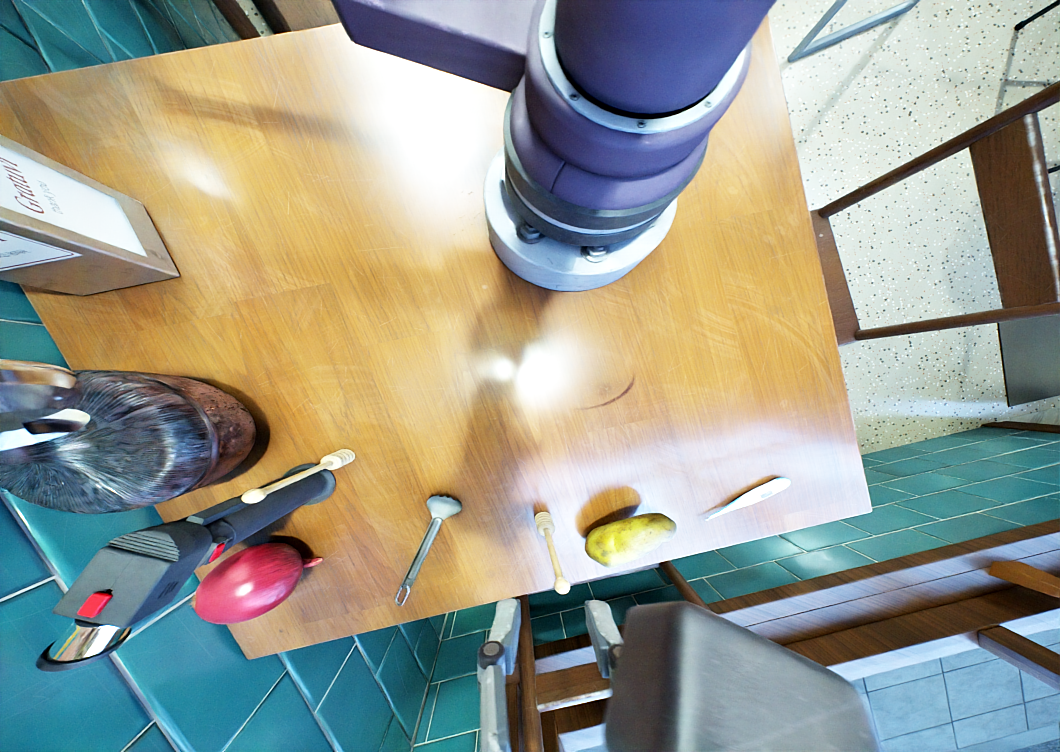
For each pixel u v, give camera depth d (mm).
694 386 304
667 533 264
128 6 498
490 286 279
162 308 265
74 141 244
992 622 549
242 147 252
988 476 867
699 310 294
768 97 272
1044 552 598
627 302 289
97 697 221
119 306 262
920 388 1136
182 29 616
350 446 291
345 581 309
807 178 1008
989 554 589
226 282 265
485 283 278
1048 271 392
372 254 269
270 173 256
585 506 314
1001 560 593
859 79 977
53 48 359
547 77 126
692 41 100
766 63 268
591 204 170
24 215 178
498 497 307
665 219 236
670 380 301
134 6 512
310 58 247
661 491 317
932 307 1096
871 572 591
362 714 429
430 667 624
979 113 1014
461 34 144
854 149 1005
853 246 1048
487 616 744
